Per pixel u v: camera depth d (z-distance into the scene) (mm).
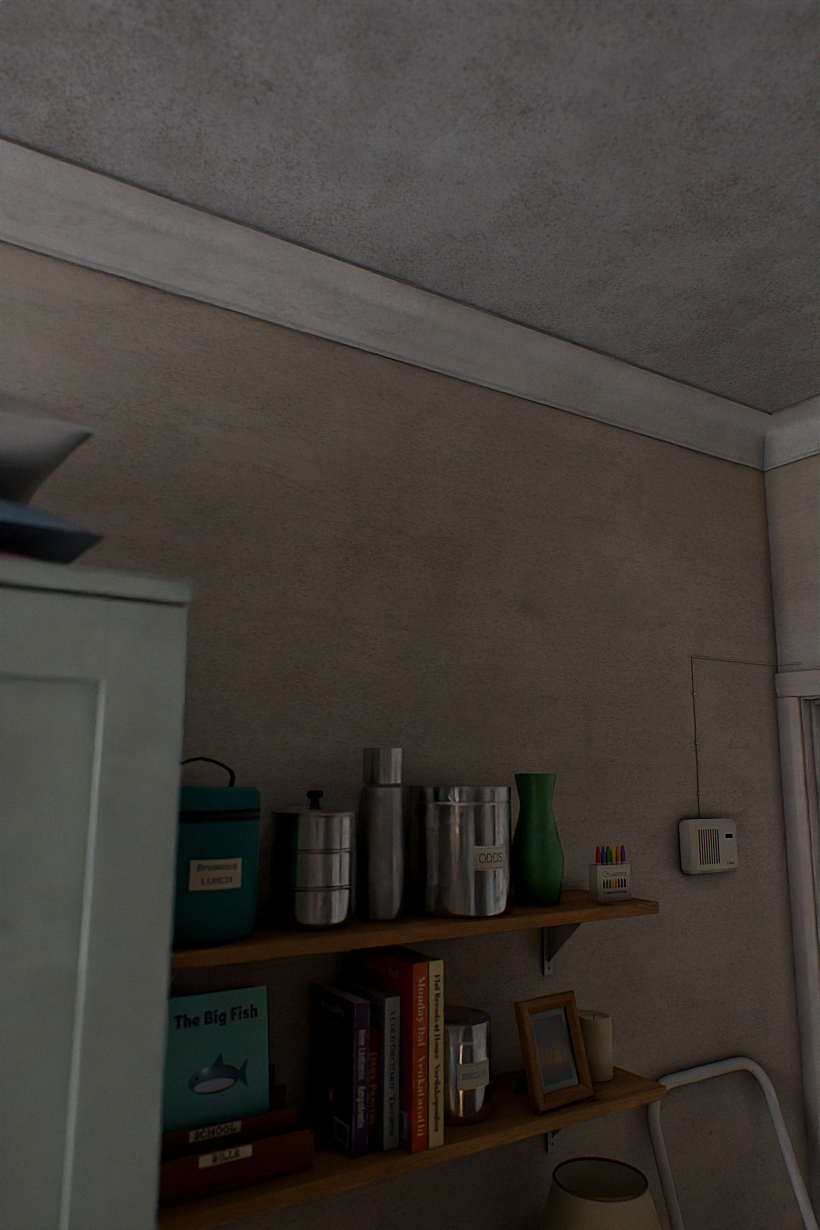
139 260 1385
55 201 1303
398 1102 1243
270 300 1505
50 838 698
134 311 1381
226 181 1300
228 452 1432
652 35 1039
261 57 1074
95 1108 679
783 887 2033
